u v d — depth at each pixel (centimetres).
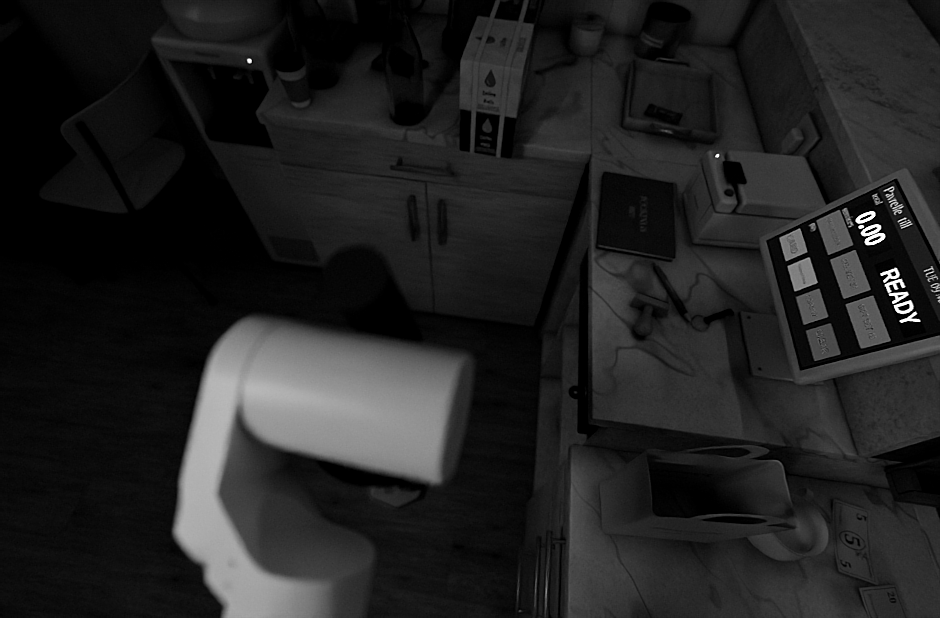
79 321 176.4
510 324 183.6
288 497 24.0
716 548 74.5
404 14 85.4
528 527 130.3
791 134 91.1
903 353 52.4
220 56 114.9
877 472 74.2
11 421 155.7
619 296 82.4
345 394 19.4
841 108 80.8
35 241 163.7
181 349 172.1
